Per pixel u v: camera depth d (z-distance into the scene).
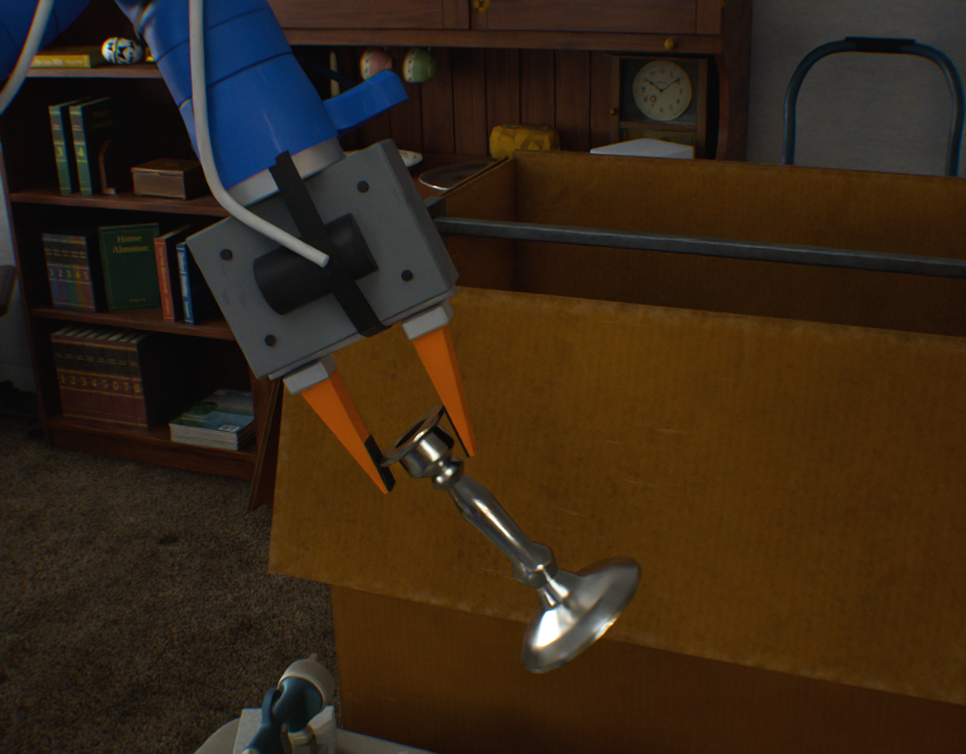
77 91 3.422
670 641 0.952
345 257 0.650
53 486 3.313
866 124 2.682
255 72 0.638
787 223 1.421
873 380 0.893
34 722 2.357
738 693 1.058
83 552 2.975
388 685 1.209
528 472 0.991
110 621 2.690
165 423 3.470
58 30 0.619
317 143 0.651
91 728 2.342
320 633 2.630
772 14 2.673
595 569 0.725
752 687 1.050
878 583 0.894
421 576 1.028
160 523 3.108
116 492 3.273
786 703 1.043
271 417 1.152
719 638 0.938
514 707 1.157
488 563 1.006
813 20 2.644
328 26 2.702
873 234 1.388
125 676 2.496
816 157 2.751
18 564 2.928
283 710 0.787
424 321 0.678
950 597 0.876
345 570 1.053
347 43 2.723
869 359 0.894
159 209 3.086
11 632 2.654
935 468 0.878
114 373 3.385
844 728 1.030
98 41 3.334
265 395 3.009
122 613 2.718
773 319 0.920
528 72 2.901
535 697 1.143
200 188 3.142
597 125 2.885
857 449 0.898
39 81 3.307
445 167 2.855
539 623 0.719
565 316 0.977
